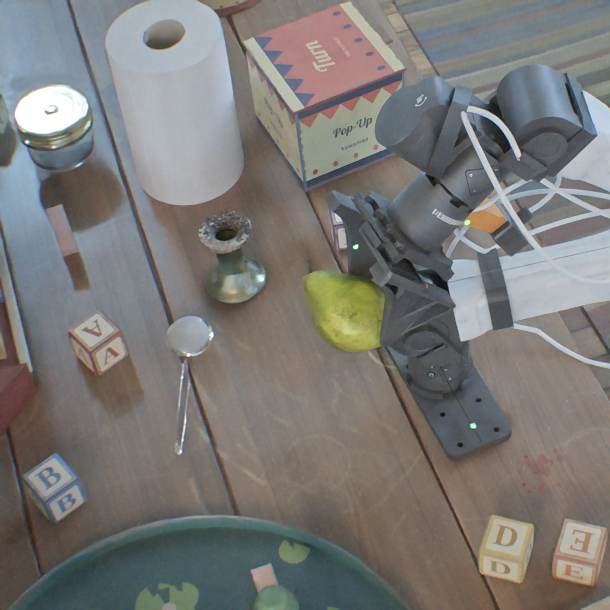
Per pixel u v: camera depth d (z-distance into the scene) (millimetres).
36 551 1309
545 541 1305
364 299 1259
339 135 1582
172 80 1466
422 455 1372
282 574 1279
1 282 1477
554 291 1325
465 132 1160
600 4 3030
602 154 1188
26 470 1361
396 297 1204
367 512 1329
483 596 1267
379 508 1331
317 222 1583
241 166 1633
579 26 2980
